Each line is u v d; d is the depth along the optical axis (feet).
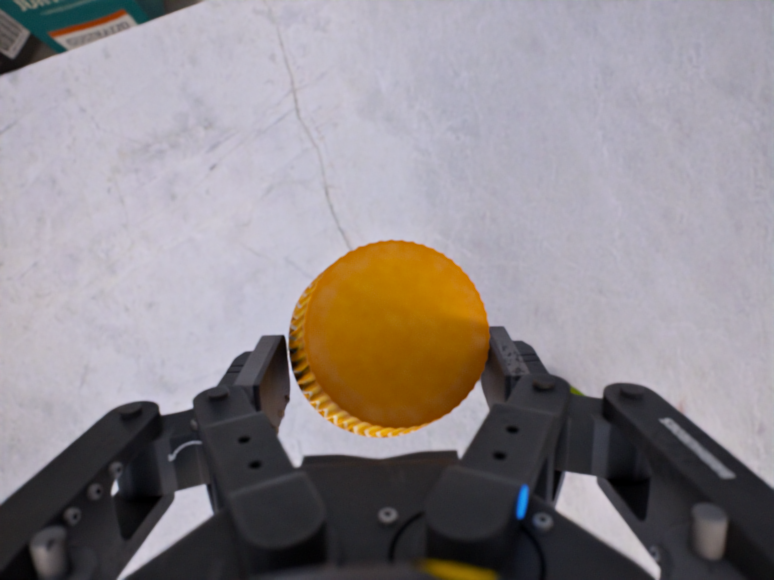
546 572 0.259
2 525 0.300
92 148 1.593
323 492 0.320
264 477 0.304
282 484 0.285
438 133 1.558
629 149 1.534
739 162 1.520
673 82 1.543
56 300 1.565
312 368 0.488
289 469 0.310
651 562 1.454
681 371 1.486
